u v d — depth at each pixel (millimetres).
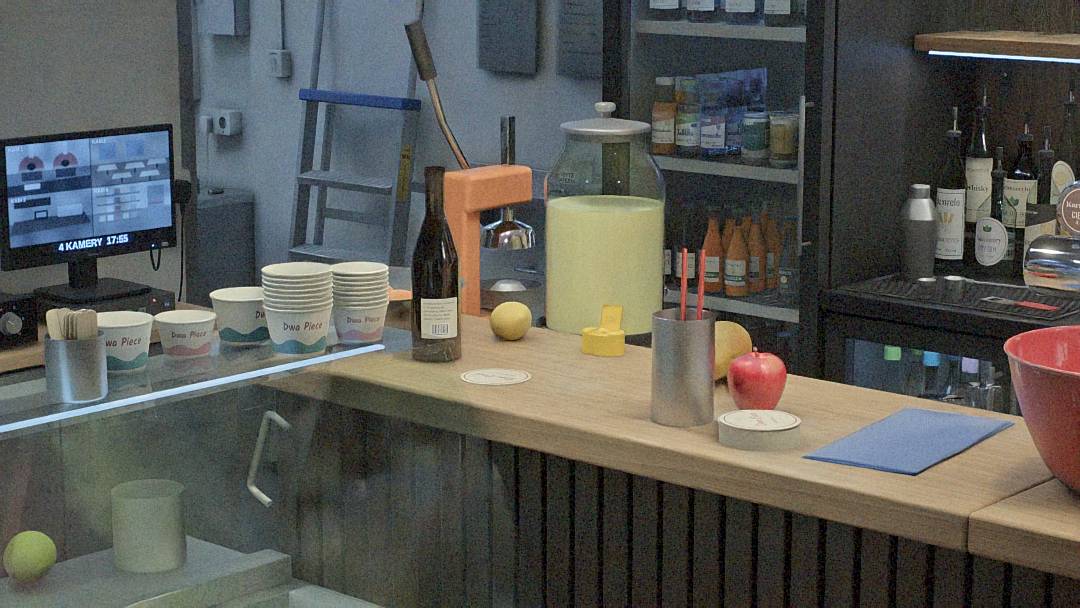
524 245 3319
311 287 2512
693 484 2414
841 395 2674
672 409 2517
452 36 6040
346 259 6197
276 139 6622
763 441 2407
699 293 2547
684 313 2558
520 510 2866
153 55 4788
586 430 2515
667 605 2711
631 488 2736
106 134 4437
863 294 4503
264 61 6607
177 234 4906
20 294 4467
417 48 3221
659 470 2446
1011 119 4860
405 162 6093
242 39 6663
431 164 6173
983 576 2384
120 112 4741
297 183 6364
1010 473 2318
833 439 2461
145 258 4846
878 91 4623
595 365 2843
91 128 4688
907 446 2418
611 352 2896
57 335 2331
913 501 2217
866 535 2485
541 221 5911
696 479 2410
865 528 2263
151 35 4776
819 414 2578
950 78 4836
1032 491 2248
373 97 6128
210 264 6637
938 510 2196
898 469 2321
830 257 4575
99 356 2309
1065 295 2530
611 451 2492
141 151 4505
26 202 4319
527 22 5802
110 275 4779
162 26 4796
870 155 4632
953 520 2185
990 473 2318
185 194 4814
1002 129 4879
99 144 4427
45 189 4347
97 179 4435
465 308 3274
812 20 4455
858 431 2491
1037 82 4802
